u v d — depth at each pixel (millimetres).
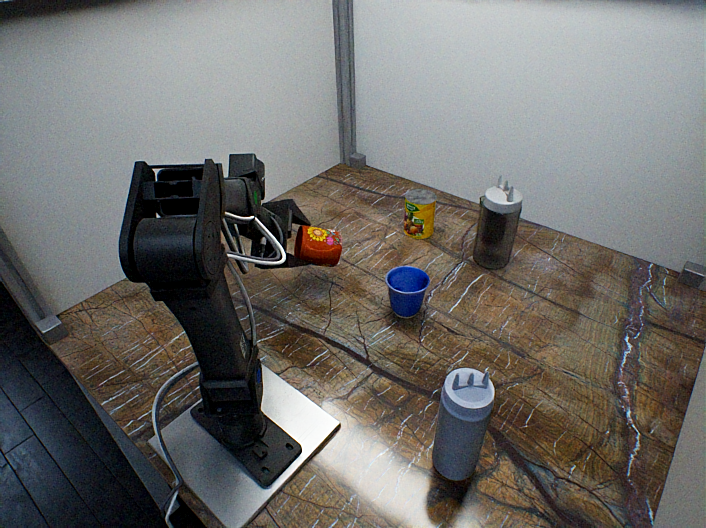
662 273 998
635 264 1025
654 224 984
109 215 945
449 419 570
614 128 942
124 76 864
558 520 603
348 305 941
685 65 817
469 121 1147
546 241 1103
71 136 833
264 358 835
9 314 2170
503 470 658
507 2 955
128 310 946
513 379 784
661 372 788
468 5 1009
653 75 855
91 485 1506
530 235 1125
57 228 875
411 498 630
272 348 853
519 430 708
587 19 878
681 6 781
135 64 871
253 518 611
